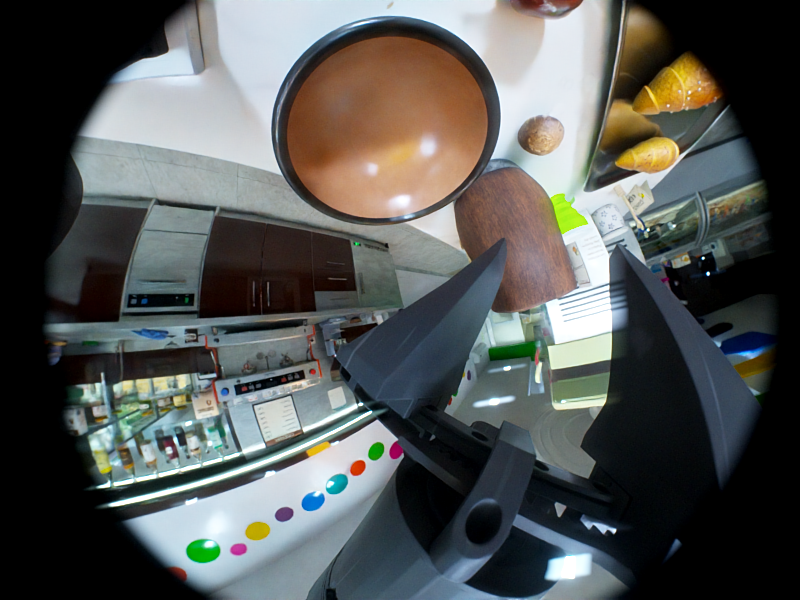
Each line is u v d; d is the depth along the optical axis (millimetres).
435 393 56
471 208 159
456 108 70
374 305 1550
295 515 614
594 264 271
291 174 73
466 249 195
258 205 871
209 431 498
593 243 270
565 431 1343
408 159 118
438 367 51
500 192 134
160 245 379
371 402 66
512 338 5940
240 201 761
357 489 1128
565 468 866
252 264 837
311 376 985
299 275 1089
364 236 1762
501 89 71
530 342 4444
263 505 510
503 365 4508
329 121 68
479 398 3126
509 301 140
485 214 147
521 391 2798
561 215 221
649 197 144
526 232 127
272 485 662
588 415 1361
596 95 50
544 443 1344
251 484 556
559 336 475
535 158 146
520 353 4622
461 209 176
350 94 56
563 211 217
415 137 98
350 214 131
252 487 547
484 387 3555
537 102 77
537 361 731
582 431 1188
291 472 831
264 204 890
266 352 925
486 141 81
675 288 1548
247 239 830
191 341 489
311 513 709
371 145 99
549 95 67
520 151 137
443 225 288
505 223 135
